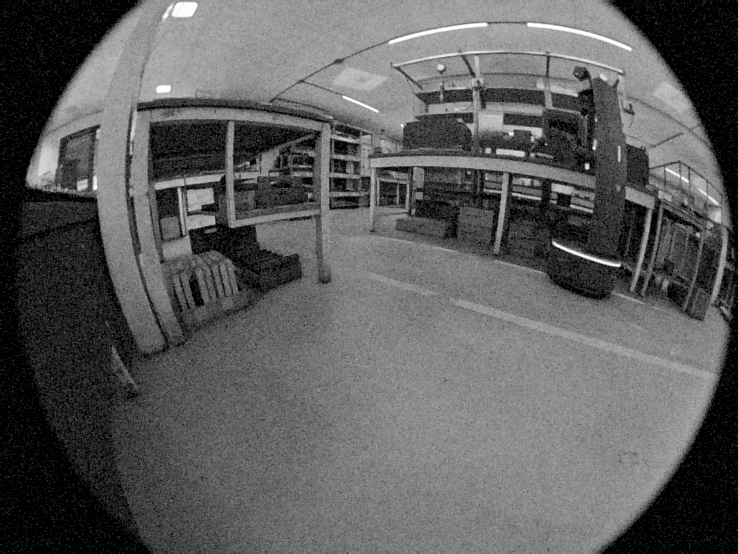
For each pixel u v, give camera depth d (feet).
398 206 20.140
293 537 0.485
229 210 1.961
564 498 0.476
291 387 1.503
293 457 0.965
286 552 0.387
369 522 0.625
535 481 0.681
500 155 4.338
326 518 0.629
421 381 1.625
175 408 1.030
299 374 1.643
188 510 0.394
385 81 8.617
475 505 0.656
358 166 16.666
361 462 0.984
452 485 0.807
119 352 1.270
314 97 10.410
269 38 4.170
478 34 3.837
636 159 2.149
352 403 1.415
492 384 1.529
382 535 0.551
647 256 3.472
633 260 3.437
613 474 0.400
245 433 1.048
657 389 0.749
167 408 0.998
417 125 5.923
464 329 2.300
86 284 0.585
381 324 2.398
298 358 1.822
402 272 3.917
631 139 5.272
